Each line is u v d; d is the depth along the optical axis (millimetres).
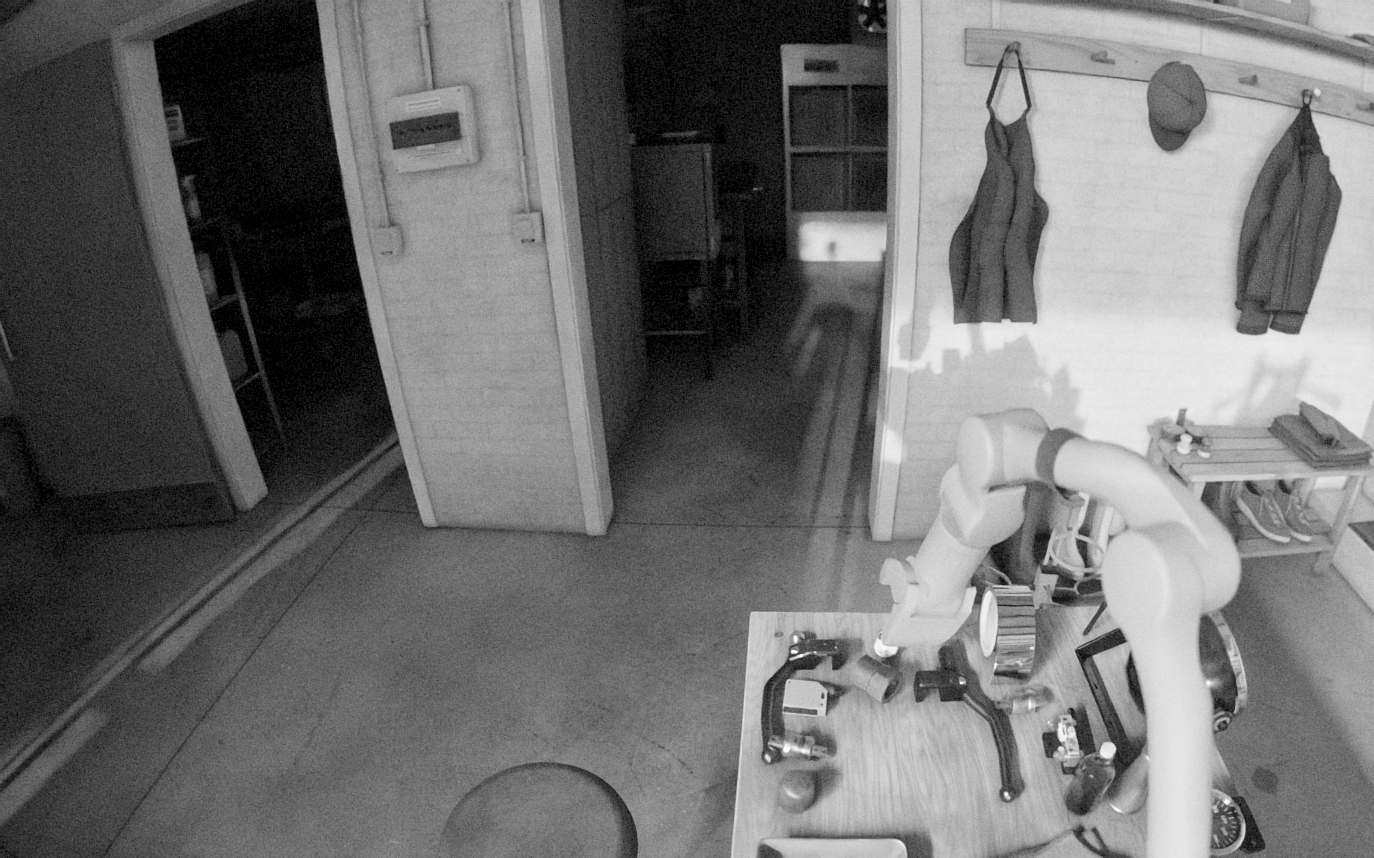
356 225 2053
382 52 1799
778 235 6149
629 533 2478
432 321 2187
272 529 2599
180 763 1518
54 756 1457
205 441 2504
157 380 2328
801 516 2497
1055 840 553
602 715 1731
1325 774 1156
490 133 1882
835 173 5520
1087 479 428
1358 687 1345
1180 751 327
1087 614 851
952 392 2049
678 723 1694
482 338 2191
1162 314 1819
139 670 1831
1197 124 1448
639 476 2832
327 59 1810
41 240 1992
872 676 766
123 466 2460
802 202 5674
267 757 1573
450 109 1790
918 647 769
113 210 2014
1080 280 1824
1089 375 1950
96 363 2249
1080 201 1722
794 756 700
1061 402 2005
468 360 2235
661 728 1682
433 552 2428
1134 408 1971
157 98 2051
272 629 2048
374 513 2683
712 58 5505
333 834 1377
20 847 1152
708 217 3265
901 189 1789
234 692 1782
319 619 2098
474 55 1780
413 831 1403
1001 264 1769
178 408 2393
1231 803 497
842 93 5200
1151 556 340
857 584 2132
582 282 2169
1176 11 1389
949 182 1768
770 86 5549
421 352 2246
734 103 5661
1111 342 1890
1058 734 678
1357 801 1051
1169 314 1815
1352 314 1669
